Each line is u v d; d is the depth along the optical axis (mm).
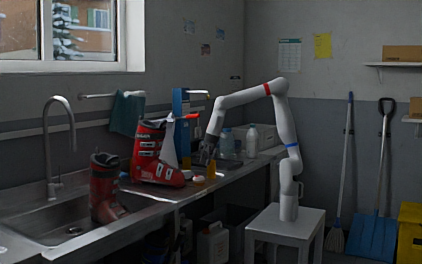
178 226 1773
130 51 2391
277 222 1888
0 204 1552
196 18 2778
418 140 2753
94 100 2020
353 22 2911
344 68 3003
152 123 2005
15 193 1614
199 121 2927
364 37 2881
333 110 3098
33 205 1627
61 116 1843
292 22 3191
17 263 1031
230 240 2473
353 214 3107
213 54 3023
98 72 2027
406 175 2833
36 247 1215
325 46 3061
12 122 1613
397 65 2550
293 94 3275
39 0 1858
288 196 1876
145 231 1632
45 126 1662
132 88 2267
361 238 2897
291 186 1863
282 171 1884
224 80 3207
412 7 2651
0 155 1573
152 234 2082
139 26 2323
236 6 3285
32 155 1715
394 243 2727
